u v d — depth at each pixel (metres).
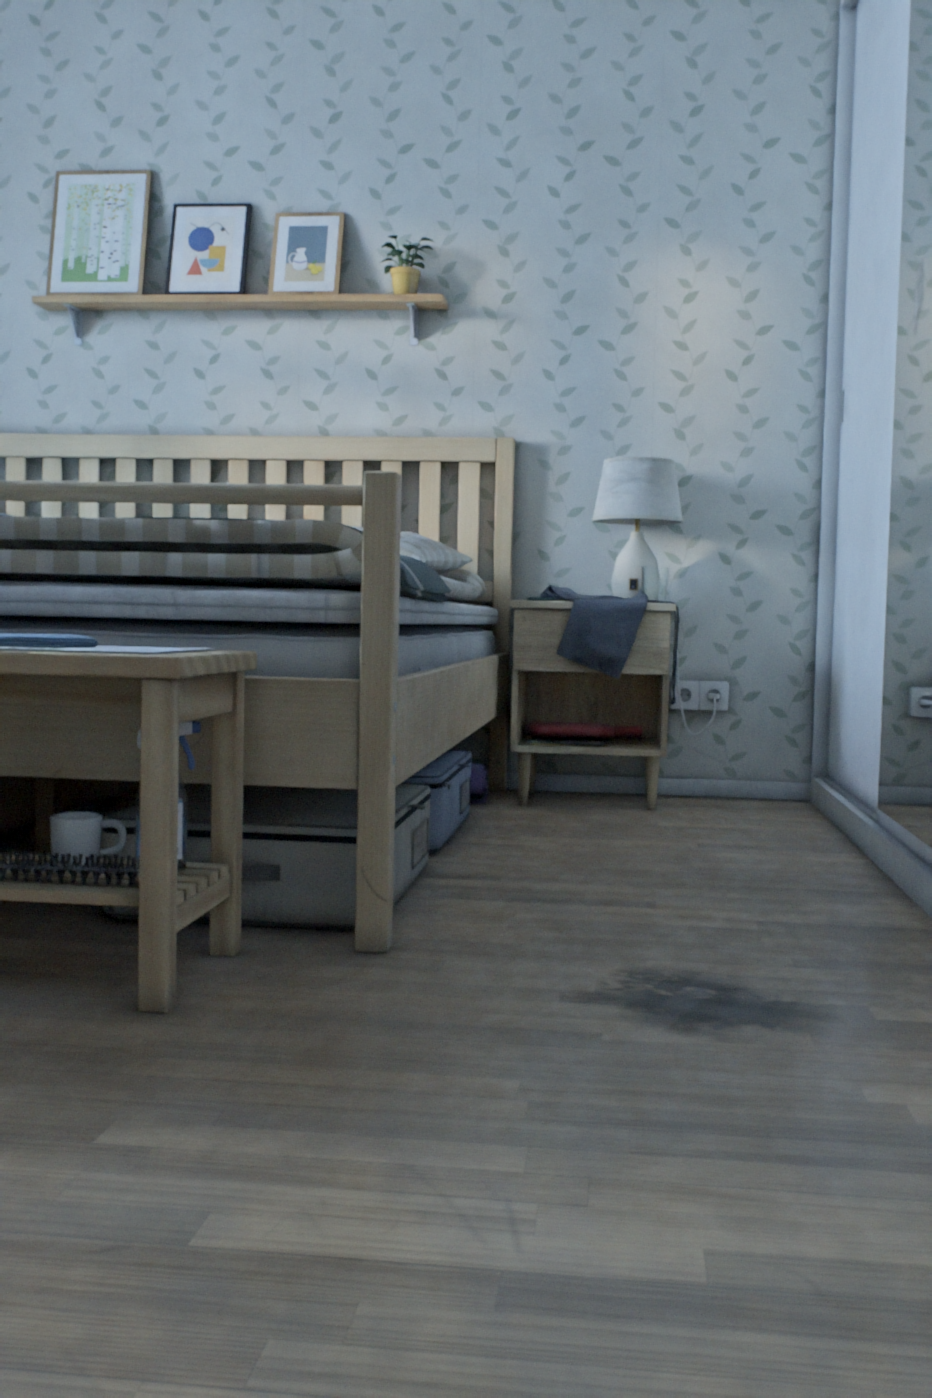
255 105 4.126
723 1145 1.340
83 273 4.140
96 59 4.175
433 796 2.929
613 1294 1.037
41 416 4.254
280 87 4.115
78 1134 1.329
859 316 3.668
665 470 3.833
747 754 4.060
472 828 3.345
